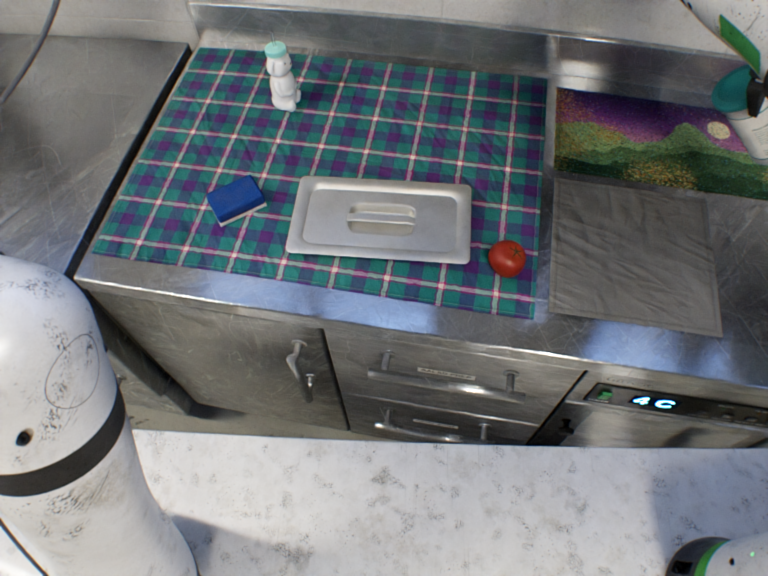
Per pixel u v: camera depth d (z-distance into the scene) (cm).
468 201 103.4
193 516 79.6
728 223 102.7
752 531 76.1
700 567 67.5
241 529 78.6
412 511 79.3
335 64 126.5
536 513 78.7
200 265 101.0
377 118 117.7
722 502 78.3
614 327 93.0
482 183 108.5
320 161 112.3
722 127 114.6
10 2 133.5
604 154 111.5
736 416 99.0
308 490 81.1
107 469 35.0
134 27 135.1
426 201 104.4
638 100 118.8
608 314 94.1
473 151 112.5
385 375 100.5
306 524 78.8
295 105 118.0
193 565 52.7
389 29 121.6
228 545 77.6
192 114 120.1
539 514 78.6
